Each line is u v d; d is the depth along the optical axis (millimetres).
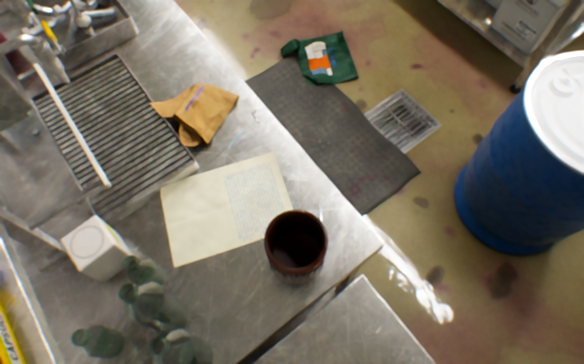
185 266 1045
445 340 1734
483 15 2284
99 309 1002
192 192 1134
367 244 1063
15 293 465
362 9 2588
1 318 441
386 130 2429
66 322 990
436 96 2286
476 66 2374
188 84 1299
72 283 1030
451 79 2336
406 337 907
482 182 1701
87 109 1225
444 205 2001
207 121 1222
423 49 2436
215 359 949
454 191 2019
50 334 460
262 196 1125
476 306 1792
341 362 887
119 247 963
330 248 1060
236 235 1078
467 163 2100
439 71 2362
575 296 1804
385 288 1832
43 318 468
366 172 2081
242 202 1118
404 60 2402
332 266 1039
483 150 1698
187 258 1053
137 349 961
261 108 1255
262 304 1001
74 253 930
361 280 963
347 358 890
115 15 1421
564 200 1400
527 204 1515
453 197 2019
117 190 1110
